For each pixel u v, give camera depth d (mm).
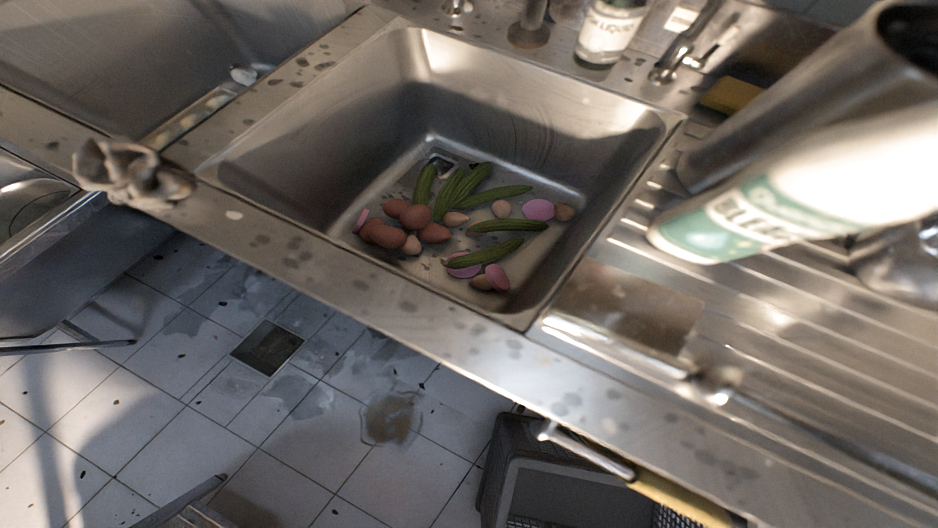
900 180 170
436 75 568
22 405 1067
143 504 979
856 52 213
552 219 698
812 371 323
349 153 589
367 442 1044
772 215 230
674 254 353
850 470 291
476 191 719
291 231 362
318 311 1185
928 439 304
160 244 1267
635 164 480
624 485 707
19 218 891
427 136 754
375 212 698
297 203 562
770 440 302
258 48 764
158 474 1006
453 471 1020
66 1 528
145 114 710
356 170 640
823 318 338
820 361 327
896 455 296
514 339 325
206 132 408
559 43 470
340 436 1048
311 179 552
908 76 197
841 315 343
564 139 574
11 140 399
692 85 446
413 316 332
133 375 1103
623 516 968
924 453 300
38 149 395
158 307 1183
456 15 482
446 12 482
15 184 845
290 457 1026
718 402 277
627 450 293
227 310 1183
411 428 1059
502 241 679
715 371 286
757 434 303
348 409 1076
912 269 275
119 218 844
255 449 1033
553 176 704
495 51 464
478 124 650
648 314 335
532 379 313
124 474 1005
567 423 300
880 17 234
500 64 480
